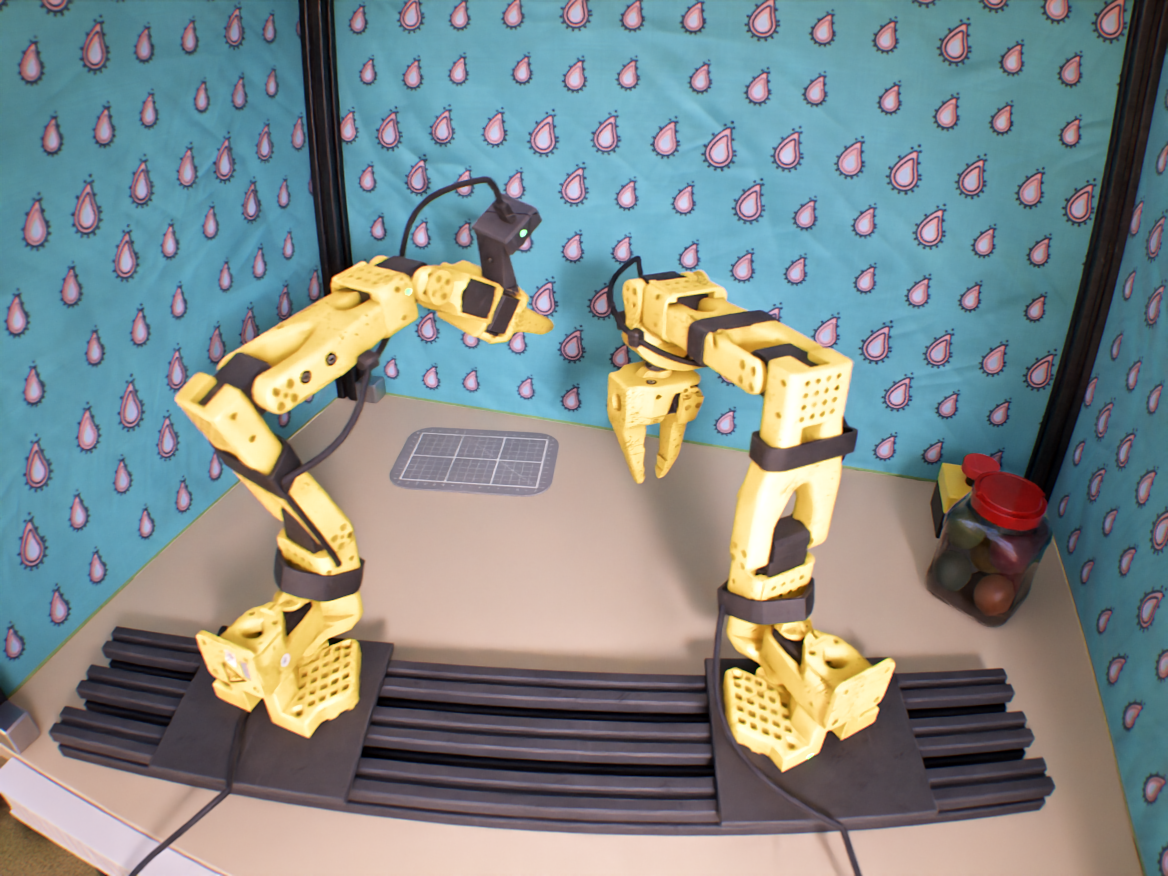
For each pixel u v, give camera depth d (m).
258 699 0.514
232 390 0.415
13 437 0.521
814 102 0.696
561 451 0.897
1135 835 0.429
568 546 0.745
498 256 0.543
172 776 0.479
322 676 0.526
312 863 0.443
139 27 0.558
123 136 0.577
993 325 0.742
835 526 0.775
